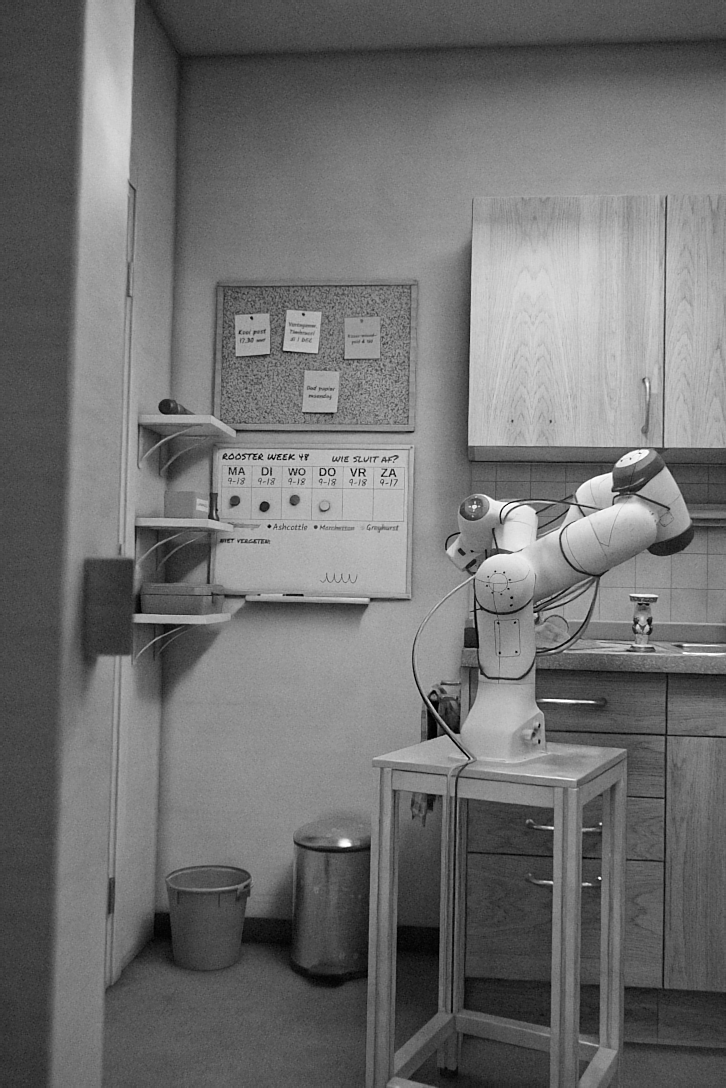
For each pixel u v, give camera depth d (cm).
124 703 271.5
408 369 302.5
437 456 301.7
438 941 295.6
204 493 308.3
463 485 300.7
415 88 306.4
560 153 301.4
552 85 302.3
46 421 21.4
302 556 303.8
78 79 21.6
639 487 196.1
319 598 297.9
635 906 235.0
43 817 21.1
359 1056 229.7
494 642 197.0
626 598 293.8
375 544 301.7
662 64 299.3
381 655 301.2
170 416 278.1
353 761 300.9
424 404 302.7
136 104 275.9
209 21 293.9
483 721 192.2
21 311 21.4
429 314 303.5
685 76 298.5
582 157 300.7
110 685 24.7
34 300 21.5
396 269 305.0
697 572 292.1
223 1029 242.0
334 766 301.4
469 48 305.2
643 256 266.0
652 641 284.0
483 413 268.6
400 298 303.5
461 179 304.0
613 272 266.6
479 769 183.2
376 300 304.2
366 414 303.3
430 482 301.7
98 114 22.7
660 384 264.3
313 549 303.5
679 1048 237.3
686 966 233.4
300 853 278.8
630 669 233.2
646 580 293.4
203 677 306.3
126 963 280.5
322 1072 221.9
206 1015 249.6
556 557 195.4
